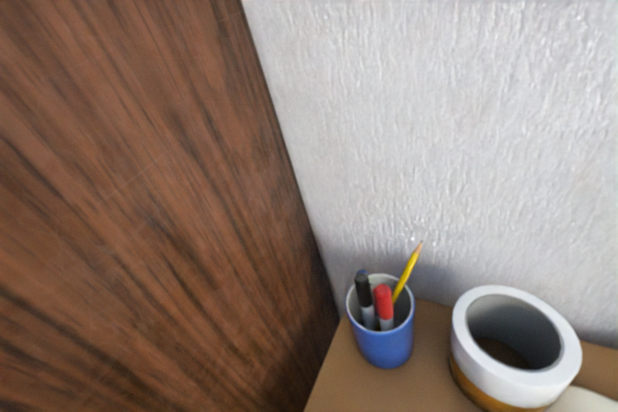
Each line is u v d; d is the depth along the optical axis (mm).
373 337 321
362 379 370
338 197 422
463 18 231
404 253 435
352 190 401
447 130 292
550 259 333
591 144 247
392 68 278
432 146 310
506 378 257
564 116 243
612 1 195
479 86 256
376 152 346
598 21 203
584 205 280
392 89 291
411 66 270
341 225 458
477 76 252
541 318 294
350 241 474
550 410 289
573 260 321
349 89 311
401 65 273
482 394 298
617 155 245
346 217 441
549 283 354
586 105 233
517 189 299
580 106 235
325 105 336
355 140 348
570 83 228
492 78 248
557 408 287
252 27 315
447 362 362
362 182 384
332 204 437
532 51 226
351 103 320
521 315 317
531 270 354
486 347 364
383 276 371
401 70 276
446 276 426
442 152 309
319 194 436
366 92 305
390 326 338
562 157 263
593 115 235
